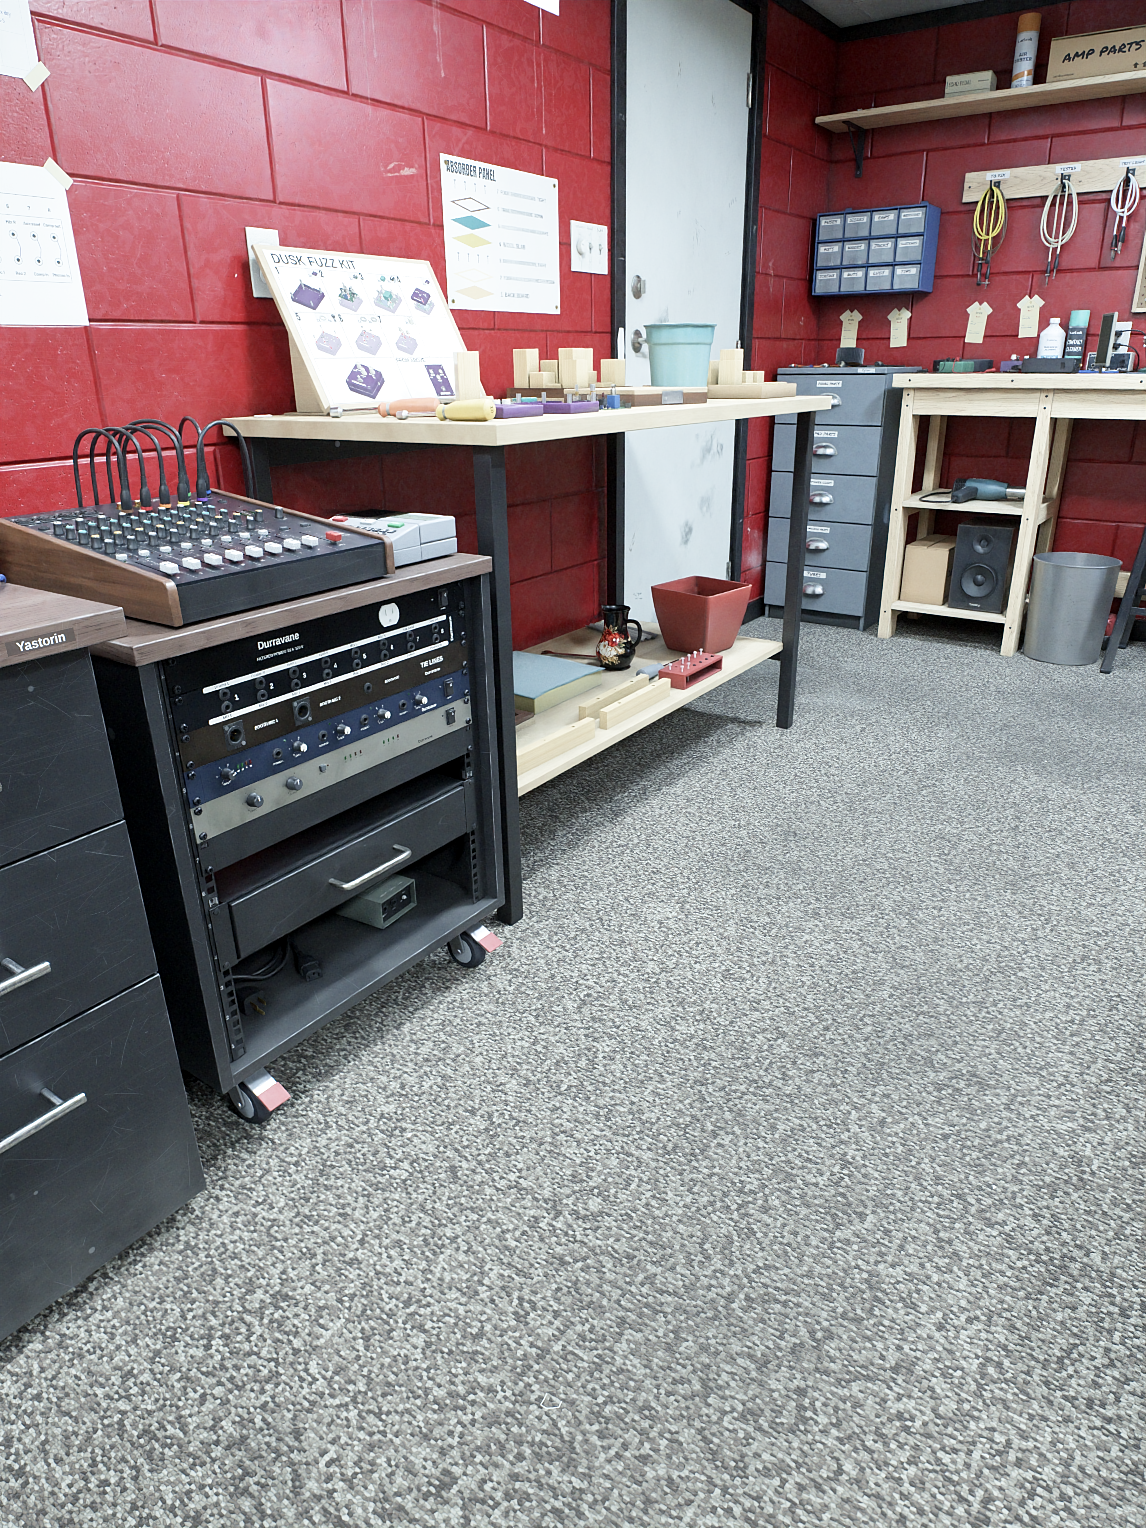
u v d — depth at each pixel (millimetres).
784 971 1605
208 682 1073
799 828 2095
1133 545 3358
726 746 2548
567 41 2253
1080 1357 969
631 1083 1360
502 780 1640
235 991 1327
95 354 1530
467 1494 860
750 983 1575
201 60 1562
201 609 1046
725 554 3488
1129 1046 1412
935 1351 980
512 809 1672
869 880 1881
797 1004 1522
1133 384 2795
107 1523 838
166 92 1528
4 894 873
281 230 1752
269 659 1135
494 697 1475
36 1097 941
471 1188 1189
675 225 2784
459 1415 927
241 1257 1098
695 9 2638
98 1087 997
